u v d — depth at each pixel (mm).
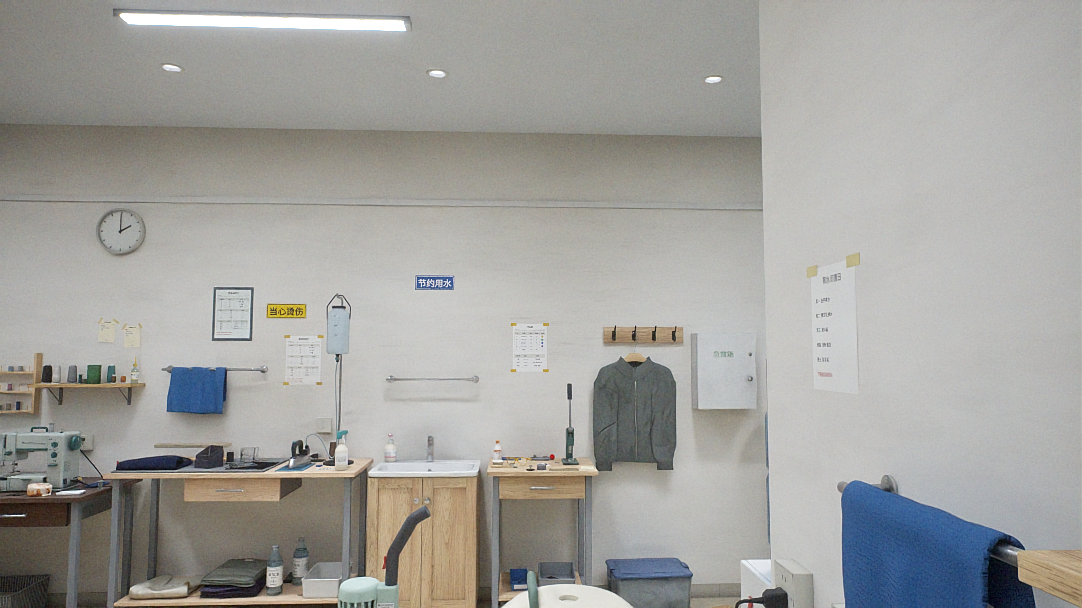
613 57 3261
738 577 4229
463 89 3658
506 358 4260
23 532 4048
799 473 1208
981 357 740
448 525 3740
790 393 1249
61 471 3643
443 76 3482
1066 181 627
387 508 3731
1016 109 690
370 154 4313
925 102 843
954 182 787
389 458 4070
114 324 4160
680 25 2943
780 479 1293
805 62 1192
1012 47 697
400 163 4318
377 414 4197
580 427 4250
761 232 4397
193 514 4102
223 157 4267
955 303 784
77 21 2918
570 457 4031
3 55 3253
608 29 2980
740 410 4306
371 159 4311
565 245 4330
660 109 3951
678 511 4241
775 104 1328
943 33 809
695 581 4214
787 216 1267
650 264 4347
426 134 4339
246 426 4154
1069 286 623
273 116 4080
